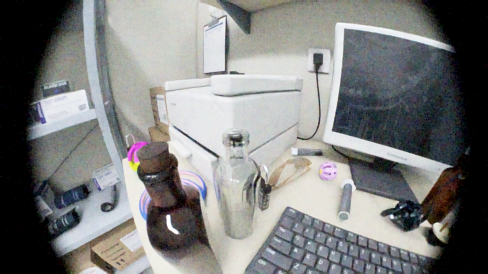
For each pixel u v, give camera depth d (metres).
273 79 0.254
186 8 0.643
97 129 0.464
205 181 0.292
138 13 0.445
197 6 0.692
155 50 0.612
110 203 0.345
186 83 0.398
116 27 0.390
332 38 0.347
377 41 0.163
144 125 0.697
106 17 0.329
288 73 0.500
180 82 0.380
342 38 0.202
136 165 0.246
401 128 0.186
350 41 0.195
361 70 0.205
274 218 0.210
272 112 0.284
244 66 0.625
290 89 0.327
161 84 0.718
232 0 0.386
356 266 0.100
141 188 0.243
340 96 0.251
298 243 0.147
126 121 0.597
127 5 0.380
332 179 0.280
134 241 0.432
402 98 0.169
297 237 0.156
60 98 0.156
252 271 0.120
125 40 0.455
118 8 0.354
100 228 0.271
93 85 0.216
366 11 0.238
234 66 0.664
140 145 0.264
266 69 0.557
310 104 0.484
